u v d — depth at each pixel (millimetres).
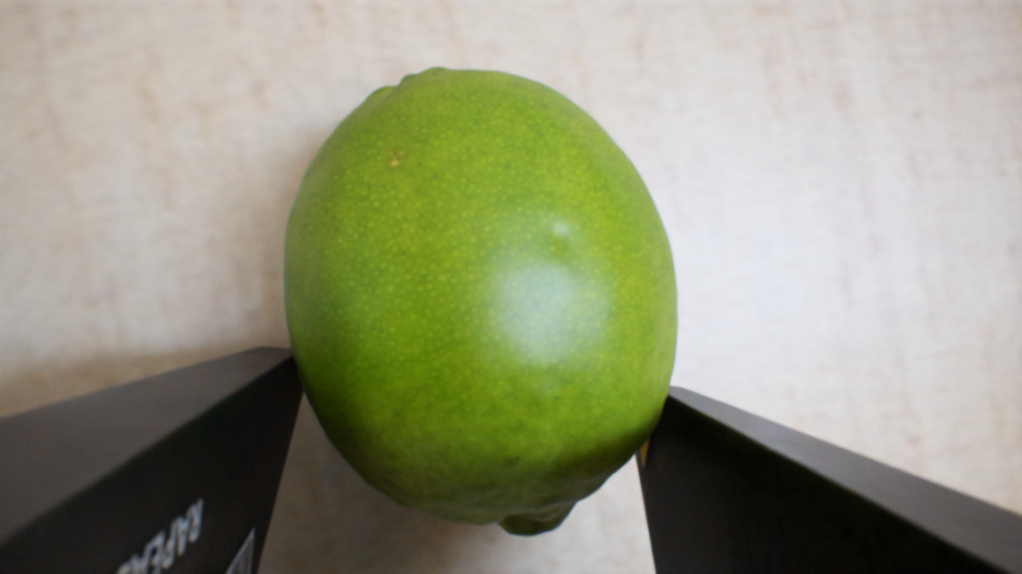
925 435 145
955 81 147
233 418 70
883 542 53
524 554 132
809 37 142
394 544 129
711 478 84
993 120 149
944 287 146
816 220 142
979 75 148
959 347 147
